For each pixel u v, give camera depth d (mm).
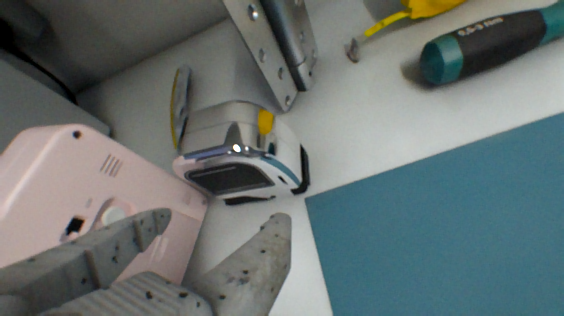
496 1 239
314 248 184
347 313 156
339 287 164
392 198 181
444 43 188
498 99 191
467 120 192
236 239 210
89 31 395
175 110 299
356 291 160
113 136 356
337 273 169
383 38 266
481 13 238
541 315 127
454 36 187
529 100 183
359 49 253
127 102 391
